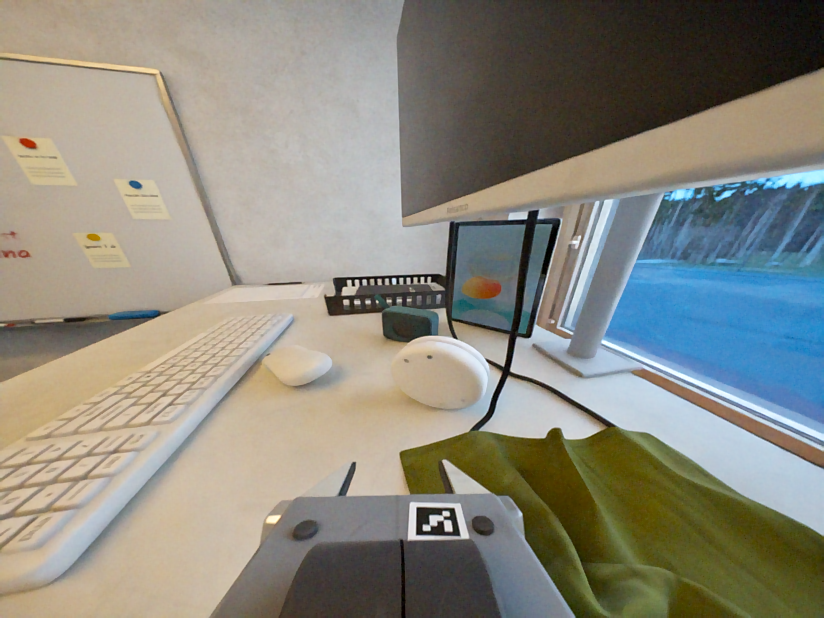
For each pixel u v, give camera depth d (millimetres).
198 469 192
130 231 790
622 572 119
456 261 457
